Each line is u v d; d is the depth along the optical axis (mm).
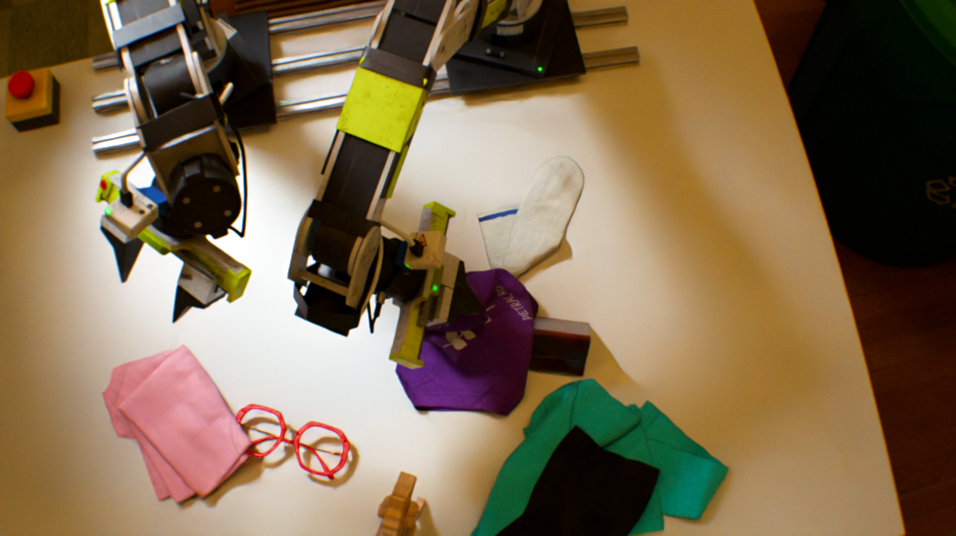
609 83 1363
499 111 1351
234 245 1292
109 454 1200
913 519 1956
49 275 1282
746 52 1379
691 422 1205
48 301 1269
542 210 1299
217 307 1264
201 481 1173
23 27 2407
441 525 1169
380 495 1182
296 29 1392
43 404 1222
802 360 1228
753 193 1306
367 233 965
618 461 1179
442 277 1100
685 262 1275
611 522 1141
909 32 1473
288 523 1171
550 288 1266
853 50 1714
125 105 1358
